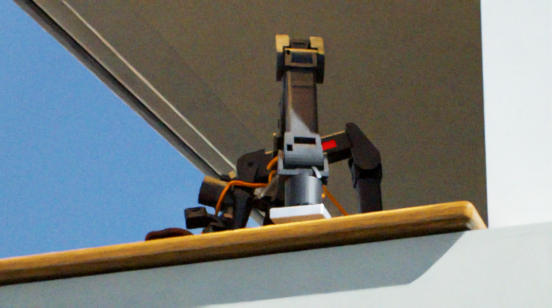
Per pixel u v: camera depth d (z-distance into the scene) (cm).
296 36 376.2
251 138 446.5
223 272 179.2
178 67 397.1
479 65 393.6
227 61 390.8
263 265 177.4
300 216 190.1
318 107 420.7
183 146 466.7
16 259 188.6
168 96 416.0
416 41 379.2
